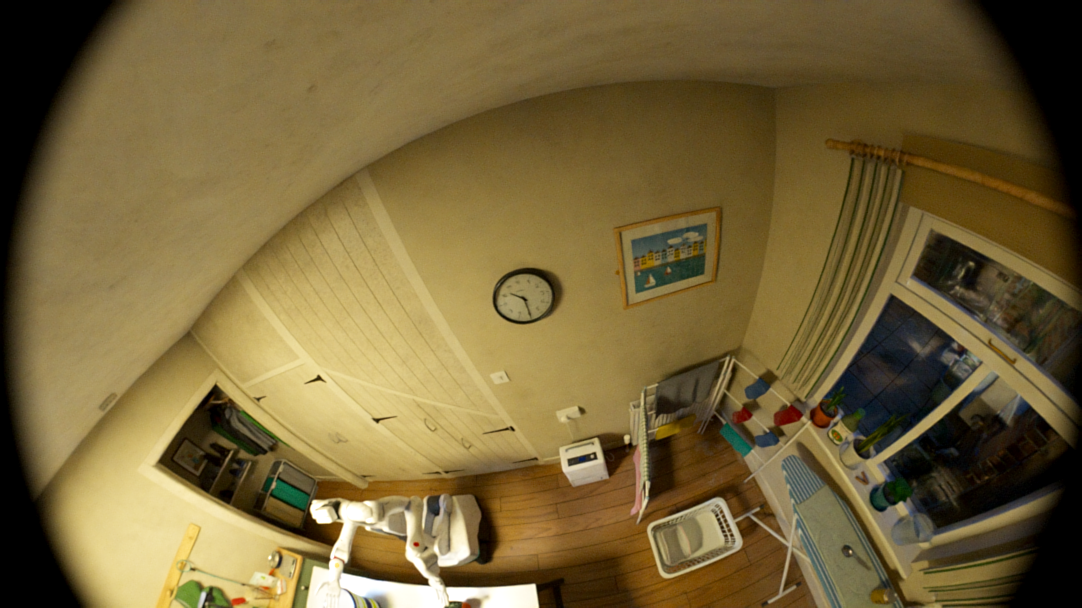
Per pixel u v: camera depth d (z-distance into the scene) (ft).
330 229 2.456
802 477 2.423
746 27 0.595
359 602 2.102
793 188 2.348
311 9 0.187
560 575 4.257
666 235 3.084
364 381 4.075
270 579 2.088
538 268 3.215
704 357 4.801
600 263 3.269
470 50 0.776
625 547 4.459
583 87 1.964
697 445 5.913
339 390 4.165
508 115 2.091
